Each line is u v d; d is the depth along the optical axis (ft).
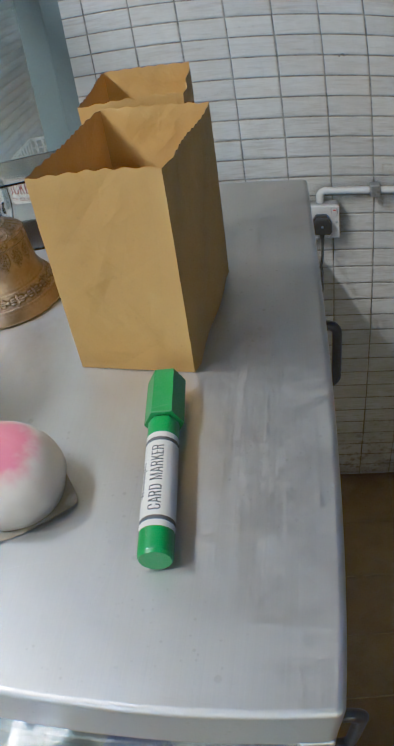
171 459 1.137
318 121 4.183
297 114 4.171
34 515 1.090
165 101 1.513
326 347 1.408
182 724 0.847
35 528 1.126
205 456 1.206
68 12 3.799
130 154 1.532
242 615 0.934
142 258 1.229
